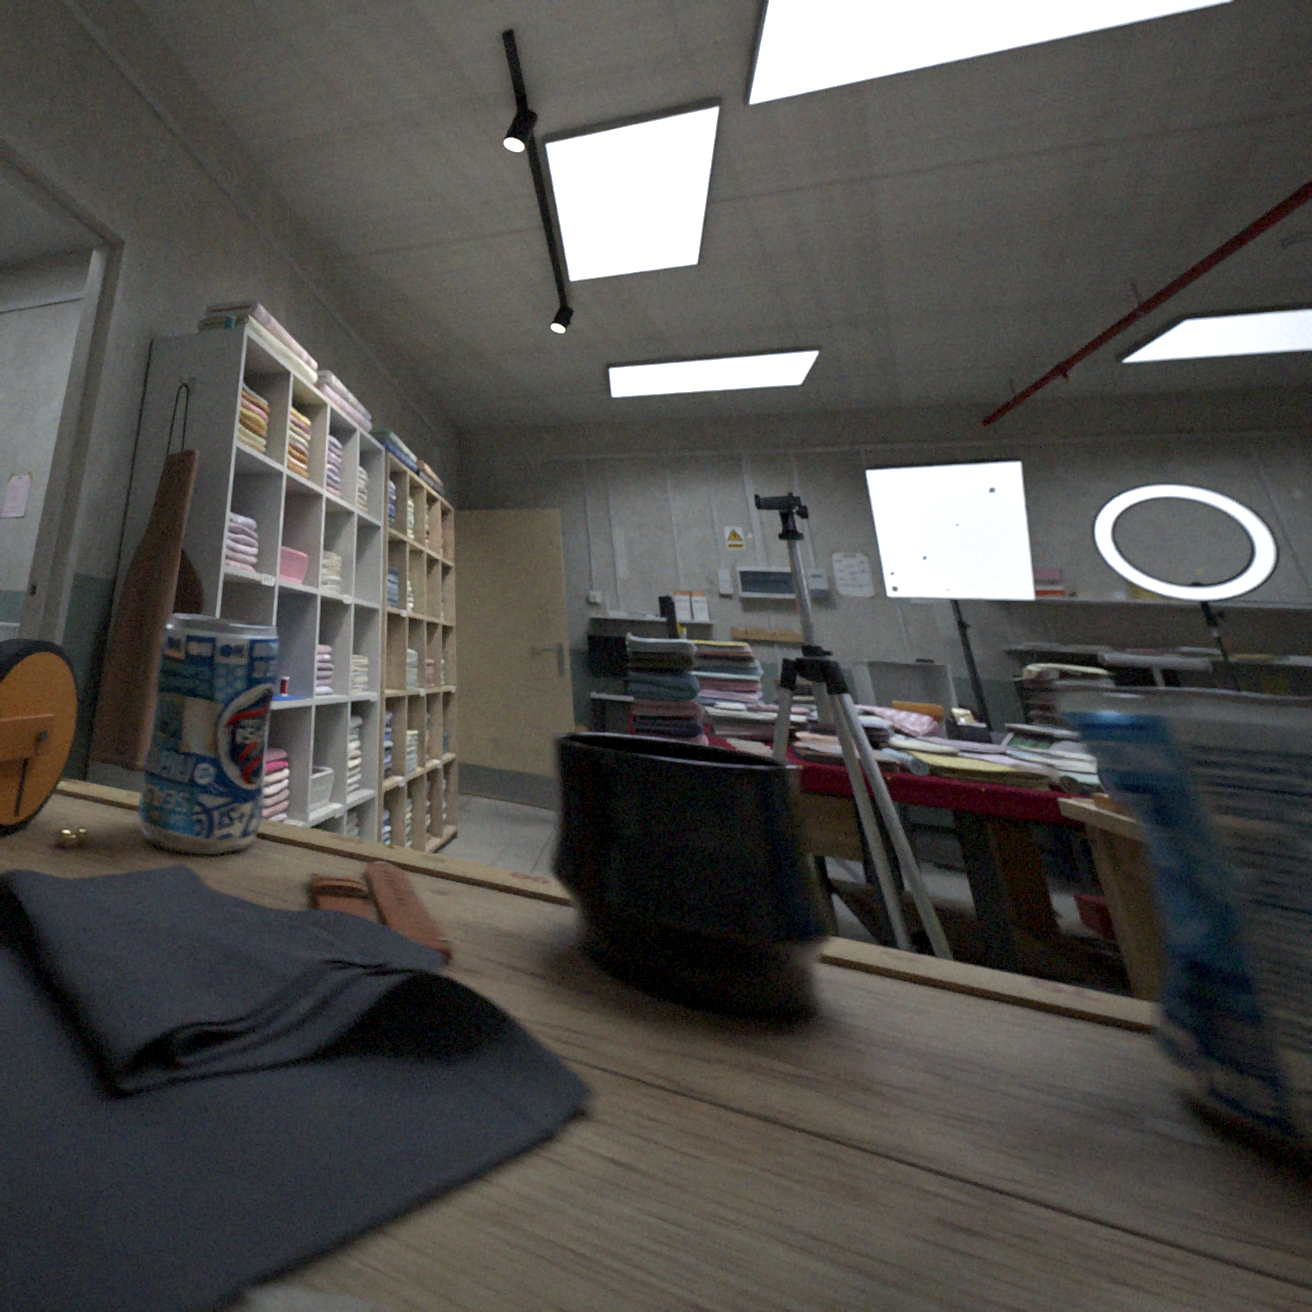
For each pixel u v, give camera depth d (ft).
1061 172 9.212
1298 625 13.326
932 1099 0.651
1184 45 7.322
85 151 6.833
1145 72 7.669
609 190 10.122
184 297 8.200
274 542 7.262
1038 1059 0.740
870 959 0.948
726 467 18.387
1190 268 10.208
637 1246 0.458
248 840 1.247
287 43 8.244
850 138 8.945
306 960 0.723
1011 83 7.949
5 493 11.821
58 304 12.957
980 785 4.692
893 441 17.045
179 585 6.270
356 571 10.256
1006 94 8.099
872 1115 0.619
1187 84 7.771
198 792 1.221
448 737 13.135
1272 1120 0.605
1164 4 6.794
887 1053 0.727
